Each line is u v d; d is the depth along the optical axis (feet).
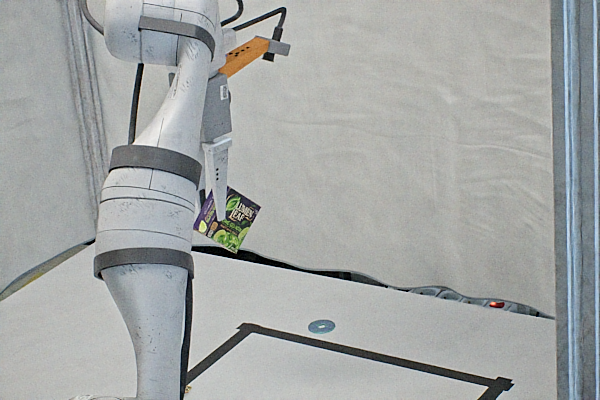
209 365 6.812
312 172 7.458
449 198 7.101
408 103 7.002
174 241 4.398
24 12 7.623
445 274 7.313
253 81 7.455
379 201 7.267
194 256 7.978
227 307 7.362
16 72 7.647
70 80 7.962
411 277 7.347
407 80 6.958
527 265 6.986
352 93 7.169
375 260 7.452
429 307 7.170
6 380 6.850
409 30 6.861
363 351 6.810
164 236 4.377
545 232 6.809
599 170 2.892
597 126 2.848
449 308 7.141
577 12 2.801
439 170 7.093
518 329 6.880
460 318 7.034
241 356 6.869
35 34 7.713
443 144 7.012
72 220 8.174
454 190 7.045
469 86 6.780
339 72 7.187
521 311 9.237
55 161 7.993
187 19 4.541
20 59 7.655
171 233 4.393
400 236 7.271
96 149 8.034
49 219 8.034
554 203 2.959
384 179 7.192
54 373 6.873
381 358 6.733
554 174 2.934
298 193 7.538
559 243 2.988
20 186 7.815
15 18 7.577
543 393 6.321
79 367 6.907
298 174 7.493
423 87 6.955
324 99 7.286
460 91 6.807
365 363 6.704
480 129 6.852
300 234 7.632
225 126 5.906
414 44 6.883
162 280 4.351
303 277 7.611
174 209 4.413
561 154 2.909
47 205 8.002
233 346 6.967
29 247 7.948
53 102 7.901
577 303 3.044
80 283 7.781
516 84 6.652
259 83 7.435
